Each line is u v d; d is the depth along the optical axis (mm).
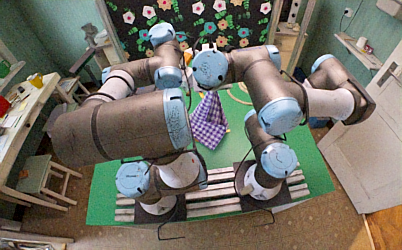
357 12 1058
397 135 791
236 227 1179
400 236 1046
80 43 1473
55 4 1044
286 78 822
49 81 1001
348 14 1127
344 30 1263
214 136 692
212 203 518
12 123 745
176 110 165
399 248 987
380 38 916
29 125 832
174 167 259
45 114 1464
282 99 205
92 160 165
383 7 723
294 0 1127
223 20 850
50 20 1147
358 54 971
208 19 832
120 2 649
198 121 694
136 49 894
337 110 259
